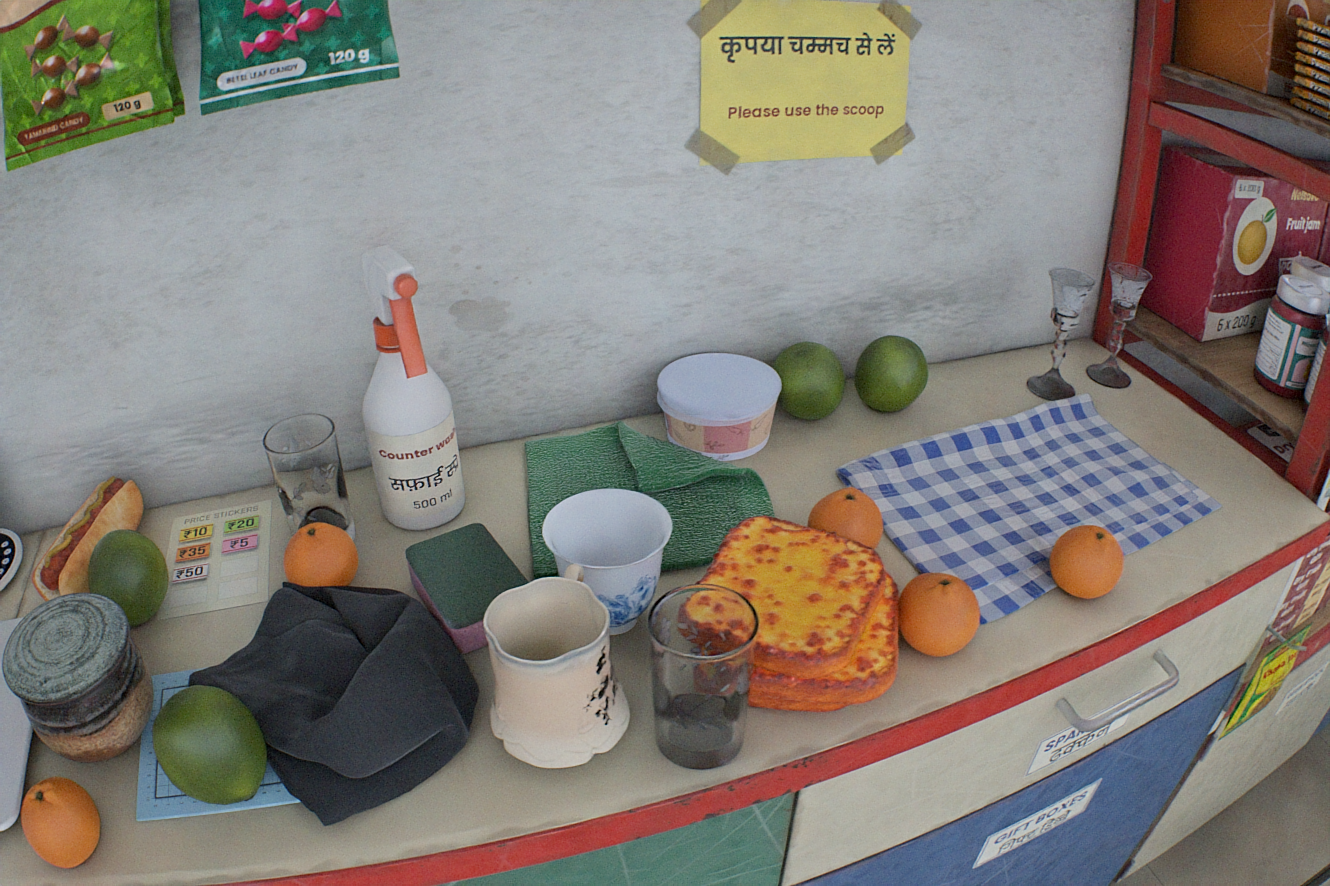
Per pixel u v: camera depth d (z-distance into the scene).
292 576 0.598
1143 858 1.119
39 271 0.572
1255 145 0.713
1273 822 1.256
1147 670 0.676
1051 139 0.863
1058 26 0.794
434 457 0.667
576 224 0.739
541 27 0.642
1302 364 0.785
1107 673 0.642
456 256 0.715
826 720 0.533
